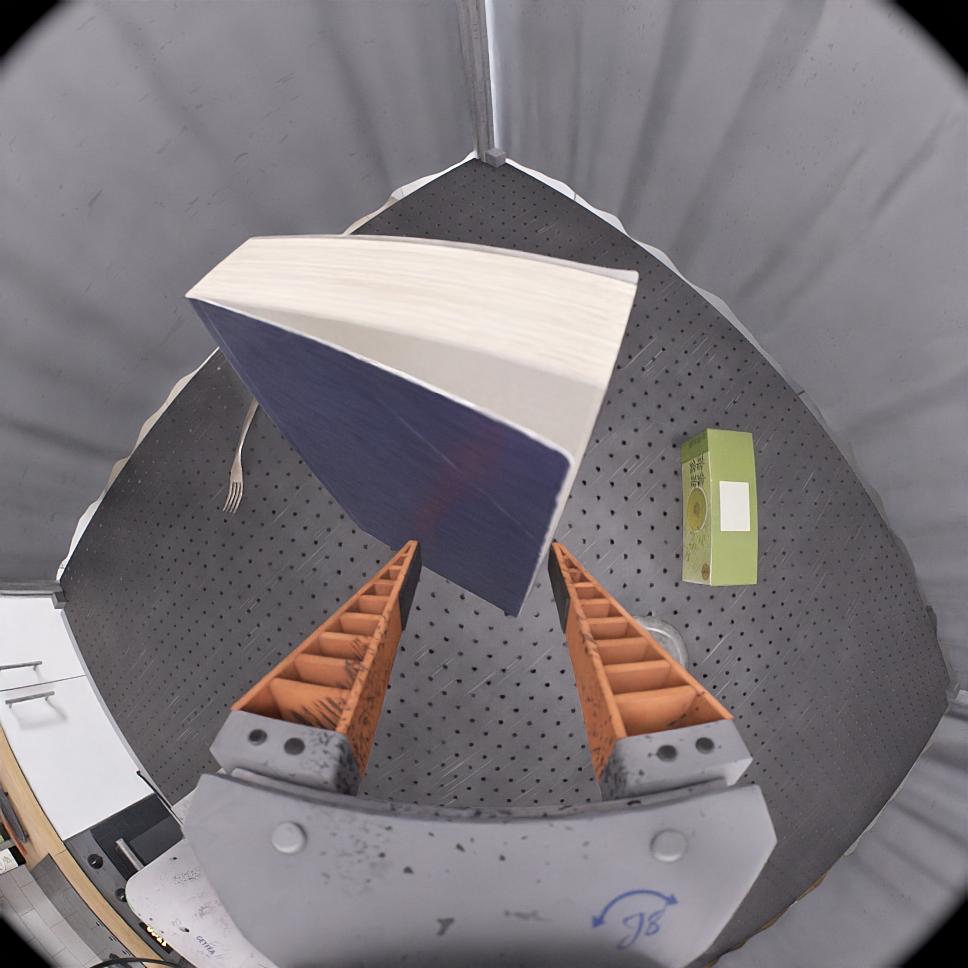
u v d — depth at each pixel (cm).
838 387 40.0
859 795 33.2
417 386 6.0
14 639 49.7
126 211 26.9
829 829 32.7
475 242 54.5
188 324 47.2
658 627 42.9
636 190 44.6
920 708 34.3
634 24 20.6
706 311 50.0
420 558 16.4
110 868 31.6
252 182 38.6
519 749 42.3
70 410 38.2
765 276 39.3
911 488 35.5
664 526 45.6
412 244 7.9
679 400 48.0
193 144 26.5
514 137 51.9
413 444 8.2
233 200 37.5
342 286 7.3
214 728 44.9
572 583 13.1
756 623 42.3
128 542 51.0
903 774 31.7
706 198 36.9
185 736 44.8
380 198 55.7
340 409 8.9
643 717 8.0
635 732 8.2
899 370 28.3
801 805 35.3
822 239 27.5
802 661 40.5
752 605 42.8
